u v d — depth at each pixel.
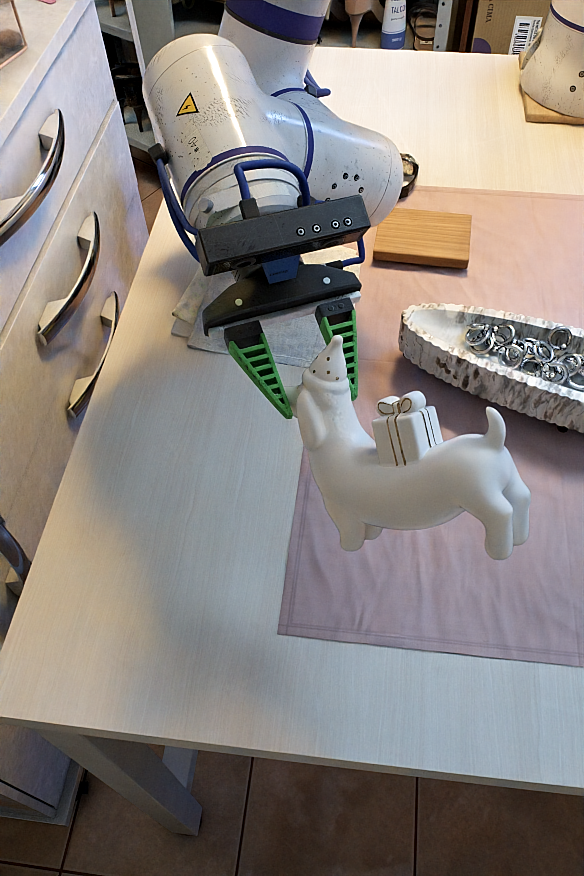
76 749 0.731
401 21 1.736
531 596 0.640
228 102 0.584
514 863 1.296
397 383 0.782
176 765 1.197
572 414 0.703
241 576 0.659
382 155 0.702
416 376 0.787
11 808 1.228
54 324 1.052
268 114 0.607
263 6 0.679
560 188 0.972
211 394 0.781
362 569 0.659
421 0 1.966
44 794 1.225
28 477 1.074
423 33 1.824
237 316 0.560
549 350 0.726
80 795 1.379
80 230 1.166
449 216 0.910
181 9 1.951
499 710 0.586
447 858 1.304
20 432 1.022
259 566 0.664
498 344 0.738
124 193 1.359
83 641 0.627
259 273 0.571
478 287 0.864
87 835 1.339
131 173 1.388
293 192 0.581
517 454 0.726
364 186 0.694
